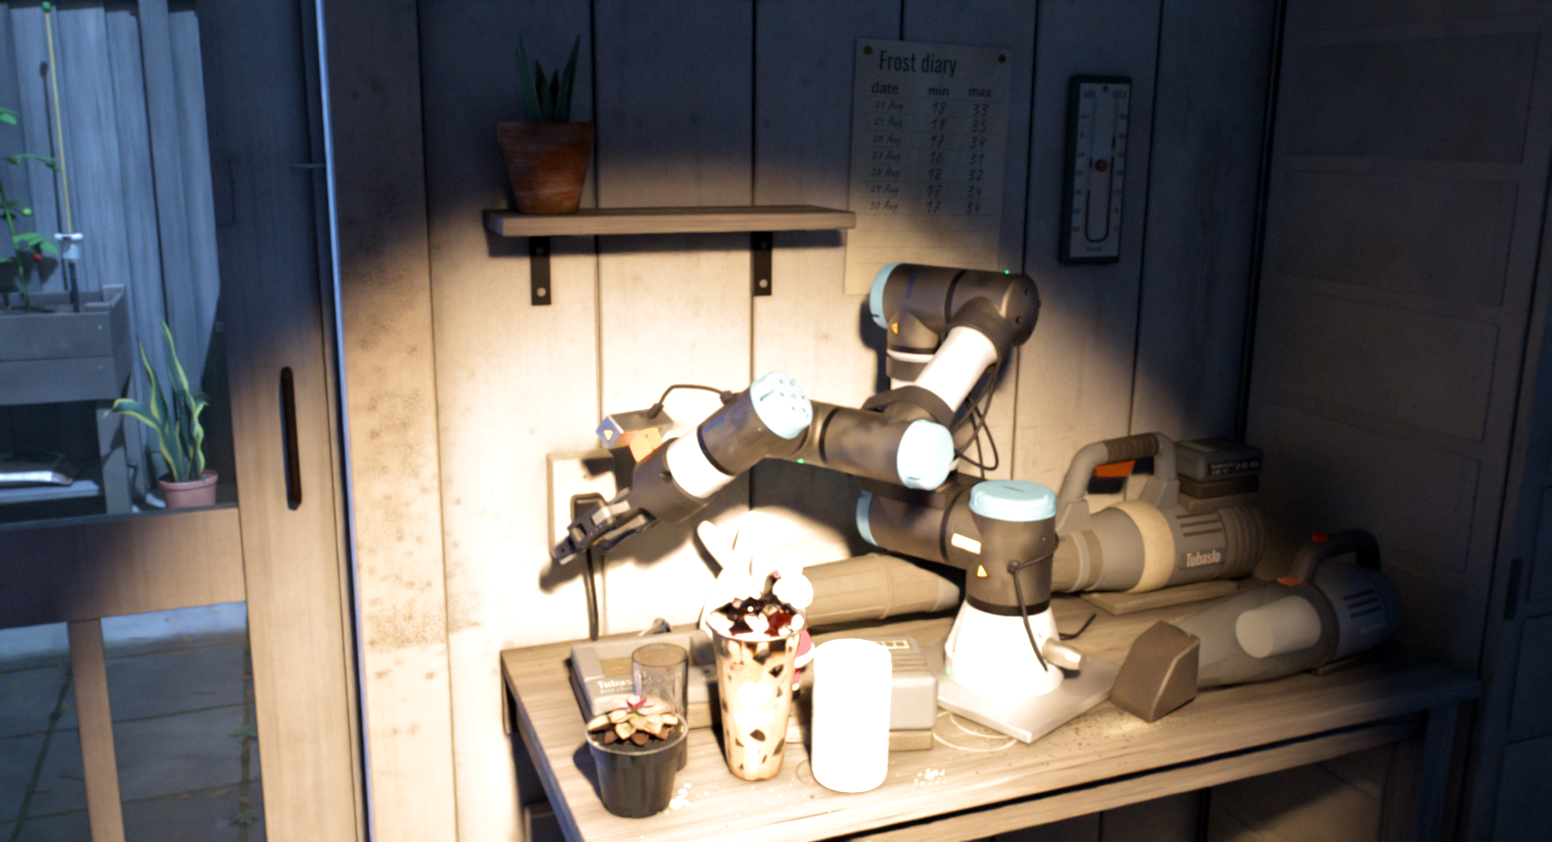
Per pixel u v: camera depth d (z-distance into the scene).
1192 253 1.694
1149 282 1.678
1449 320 1.443
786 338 1.498
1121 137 1.595
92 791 1.399
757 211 1.352
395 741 1.396
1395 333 1.514
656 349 1.440
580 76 1.345
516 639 1.450
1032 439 1.660
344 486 1.415
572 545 1.259
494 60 1.309
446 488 1.383
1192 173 1.667
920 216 1.527
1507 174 1.365
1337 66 1.566
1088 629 1.521
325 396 1.402
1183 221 1.678
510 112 1.326
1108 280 1.653
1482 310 1.405
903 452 1.149
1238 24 1.645
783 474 1.534
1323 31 1.586
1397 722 1.397
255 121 1.319
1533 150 1.335
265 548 1.412
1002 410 1.633
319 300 1.379
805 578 1.299
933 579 1.447
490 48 1.305
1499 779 1.468
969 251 1.563
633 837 1.069
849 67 1.457
